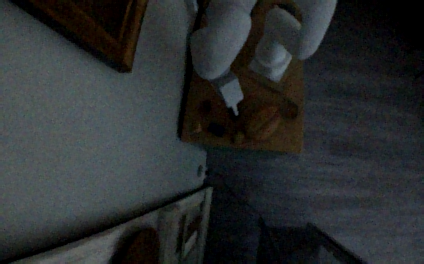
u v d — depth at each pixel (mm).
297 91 749
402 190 1297
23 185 198
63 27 211
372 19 1625
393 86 1474
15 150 187
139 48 456
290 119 733
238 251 1436
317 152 1492
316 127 1530
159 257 515
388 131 1416
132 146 476
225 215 1508
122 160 437
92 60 310
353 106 1509
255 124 674
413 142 1351
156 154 622
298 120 728
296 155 1515
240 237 1457
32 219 208
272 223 1442
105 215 377
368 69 1543
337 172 1435
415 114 1389
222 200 1535
